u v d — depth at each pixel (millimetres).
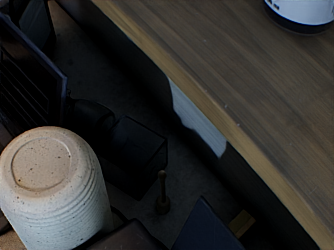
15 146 586
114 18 276
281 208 711
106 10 278
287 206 233
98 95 907
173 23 256
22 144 587
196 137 831
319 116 232
